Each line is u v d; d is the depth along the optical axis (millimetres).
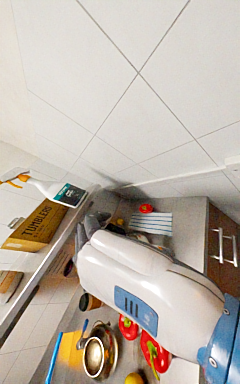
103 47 162
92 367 325
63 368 442
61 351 467
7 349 464
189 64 153
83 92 231
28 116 358
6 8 158
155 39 142
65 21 150
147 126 260
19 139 531
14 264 523
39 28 163
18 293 283
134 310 93
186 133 248
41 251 390
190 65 153
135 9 126
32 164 652
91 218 172
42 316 540
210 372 60
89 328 485
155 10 124
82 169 640
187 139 261
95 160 492
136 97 210
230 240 575
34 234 374
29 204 605
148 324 86
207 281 83
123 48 157
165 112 220
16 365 467
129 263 101
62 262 628
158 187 562
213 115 200
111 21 139
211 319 69
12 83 265
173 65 158
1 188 563
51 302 569
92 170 610
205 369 62
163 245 485
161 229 539
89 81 208
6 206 554
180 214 521
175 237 470
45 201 497
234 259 457
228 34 124
